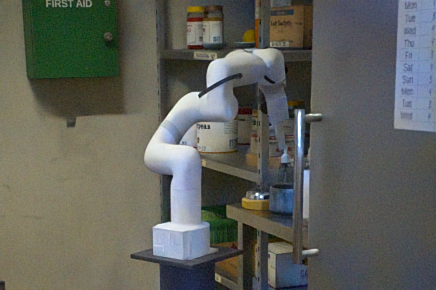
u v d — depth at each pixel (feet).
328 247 6.904
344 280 6.746
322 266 7.014
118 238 12.731
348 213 6.602
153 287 13.082
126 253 12.822
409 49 5.775
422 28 5.642
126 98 12.344
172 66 12.479
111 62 11.691
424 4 5.605
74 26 11.431
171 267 8.208
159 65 12.230
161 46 12.184
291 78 12.103
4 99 11.777
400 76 5.884
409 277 6.015
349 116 6.464
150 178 12.710
